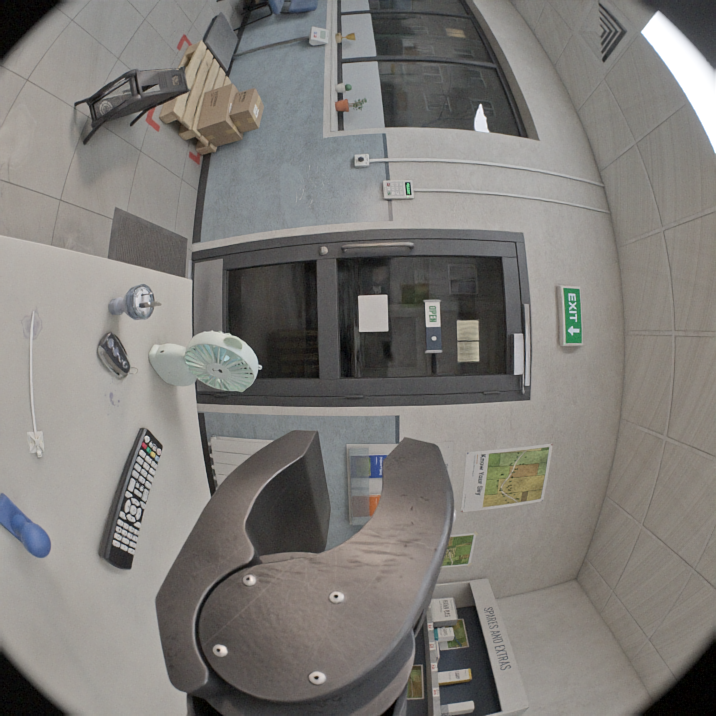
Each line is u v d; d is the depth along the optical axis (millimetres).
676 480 944
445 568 1806
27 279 175
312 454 137
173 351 384
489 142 1610
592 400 1638
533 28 1368
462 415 1741
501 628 1218
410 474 108
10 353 159
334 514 1859
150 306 302
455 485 1767
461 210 1669
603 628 1032
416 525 82
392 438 1791
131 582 263
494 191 1636
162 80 766
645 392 1354
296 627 53
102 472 274
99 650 148
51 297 211
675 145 684
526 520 1728
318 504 142
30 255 174
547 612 1452
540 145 1563
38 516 160
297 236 1782
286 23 1669
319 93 1702
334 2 1598
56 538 174
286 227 1784
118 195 1107
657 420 1211
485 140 1612
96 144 851
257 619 55
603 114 1191
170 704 190
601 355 1615
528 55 1470
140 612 254
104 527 253
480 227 1664
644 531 1102
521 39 1450
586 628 1119
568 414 1664
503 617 1556
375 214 1725
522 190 1612
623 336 1584
